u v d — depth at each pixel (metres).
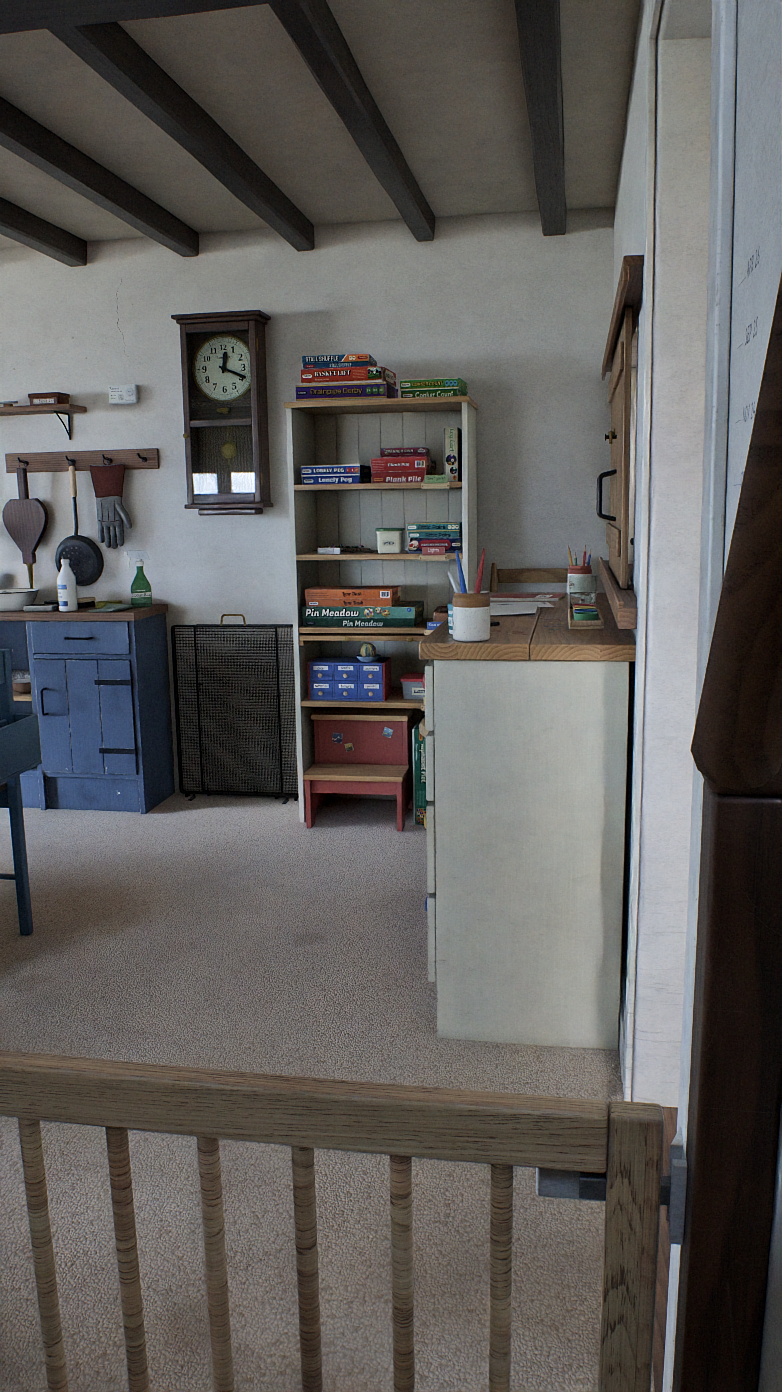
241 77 2.545
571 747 2.188
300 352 4.037
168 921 3.058
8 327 4.221
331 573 4.140
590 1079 2.177
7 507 4.280
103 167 3.195
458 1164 1.902
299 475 3.844
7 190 3.404
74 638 4.003
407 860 3.552
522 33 2.125
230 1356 0.784
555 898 2.252
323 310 3.993
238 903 3.190
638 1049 2.060
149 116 2.548
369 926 3.001
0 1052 0.777
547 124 2.668
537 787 2.215
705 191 1.764
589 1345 1.473
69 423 4.240
